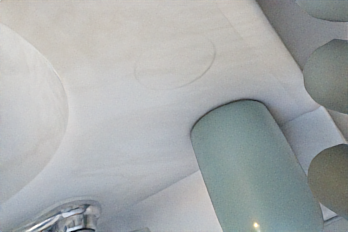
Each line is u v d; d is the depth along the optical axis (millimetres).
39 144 328
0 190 360
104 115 273
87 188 365
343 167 124
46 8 185
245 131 288
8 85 355
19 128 351
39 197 352
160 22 214
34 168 333
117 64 233
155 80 257
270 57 270
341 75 116
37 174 330
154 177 389
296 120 370
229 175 278
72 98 253
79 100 254
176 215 413
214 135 296
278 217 254
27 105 340
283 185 264
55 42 205
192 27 225
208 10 217
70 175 333
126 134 304
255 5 225
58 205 371
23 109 345
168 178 402
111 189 383
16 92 350
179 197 419
